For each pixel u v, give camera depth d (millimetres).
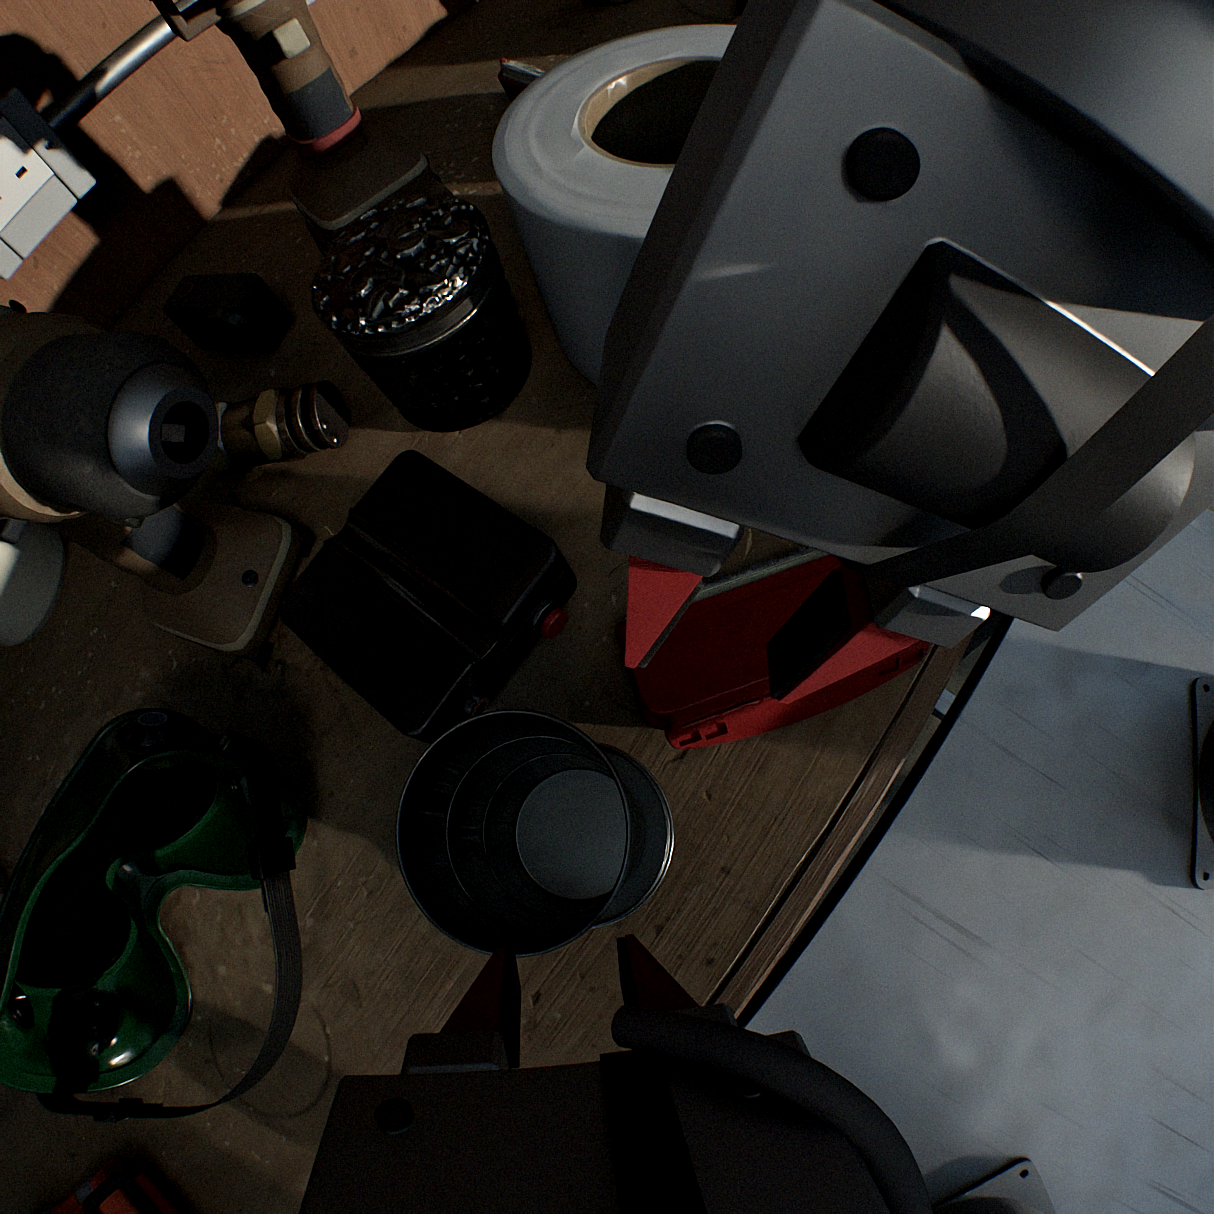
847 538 84
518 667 276
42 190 281
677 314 62
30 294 341
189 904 262
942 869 345
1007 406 55
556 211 215
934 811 356
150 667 305
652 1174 69
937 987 324
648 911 238
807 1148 79
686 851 244
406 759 270
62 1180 219
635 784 254
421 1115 87
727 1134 83
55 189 288
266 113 412
